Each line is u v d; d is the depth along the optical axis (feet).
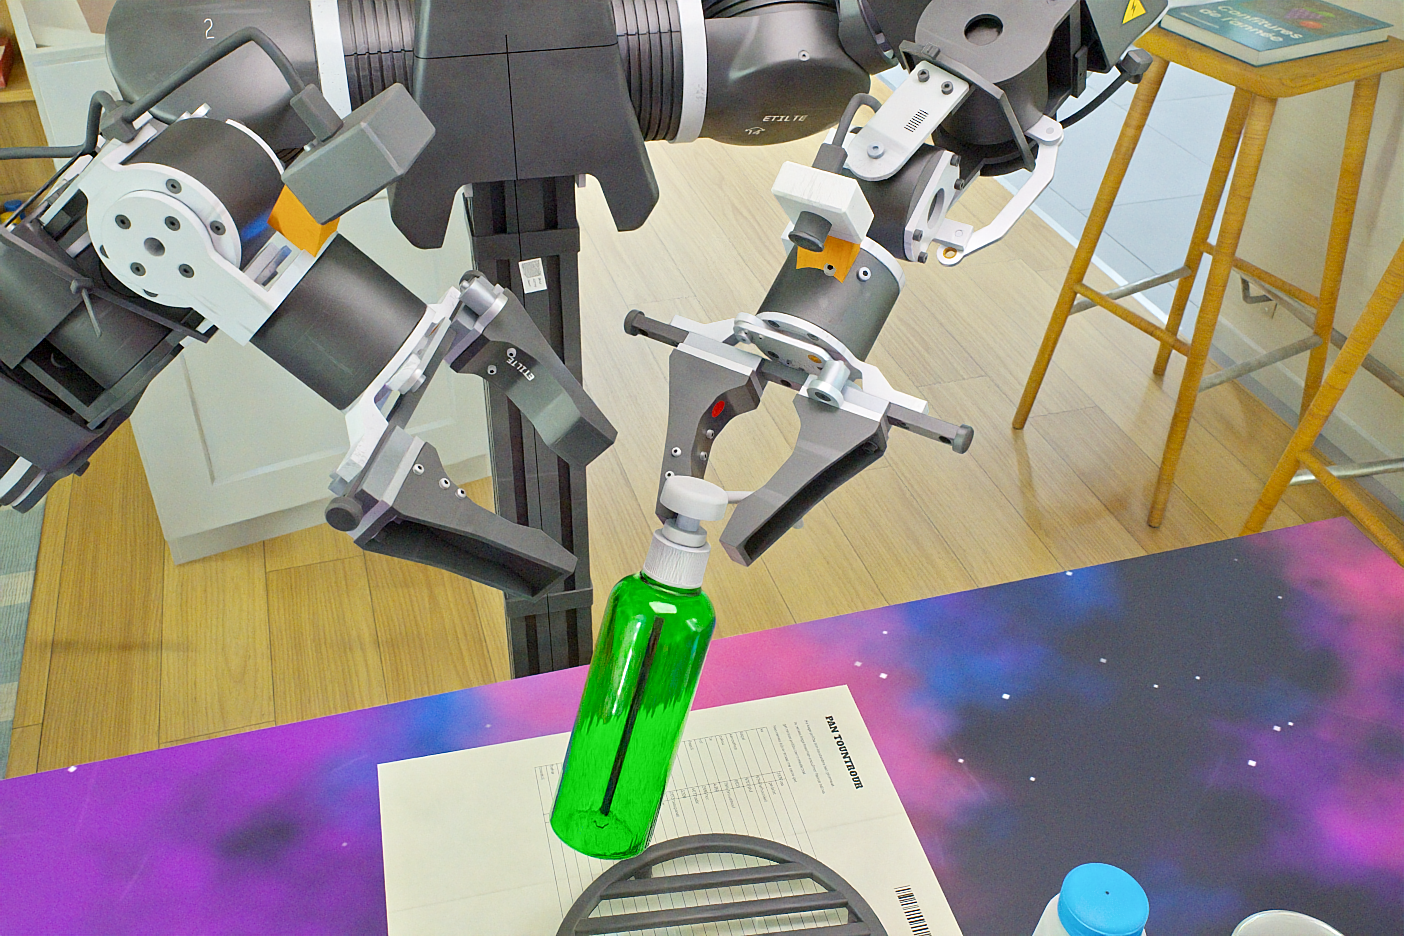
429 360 1.670
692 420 1.955
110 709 6.201
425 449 1.629
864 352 1.972
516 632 3.105
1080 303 7.742
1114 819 2.474
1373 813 2.496
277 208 1.579
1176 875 2.375
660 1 2.297
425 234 2.365
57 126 5.283
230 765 2.544
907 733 2.640
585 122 2.311
